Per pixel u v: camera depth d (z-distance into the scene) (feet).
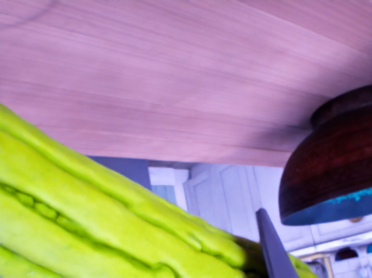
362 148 0.806
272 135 1.123
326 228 7.645
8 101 0.707
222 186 9.804
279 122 1.040
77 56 0.622
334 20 0.657
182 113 0.883
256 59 0.727
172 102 0.825
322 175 0.848
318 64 0.787
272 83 0.827
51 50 0.597
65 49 0.601
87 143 0.942
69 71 0.656
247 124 1.012
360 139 0.815
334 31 0.687
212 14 0.587
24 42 0.569
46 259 0.272
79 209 0.271
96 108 0.790
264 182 8.764
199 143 1.079
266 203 8.763
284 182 0.969
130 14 0.555
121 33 0.590
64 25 0.551
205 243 0.357
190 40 0.637
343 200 1.249
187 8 0.565
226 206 9.748
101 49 0.617
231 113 0.931
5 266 0.273
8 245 0.258
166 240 0.319
